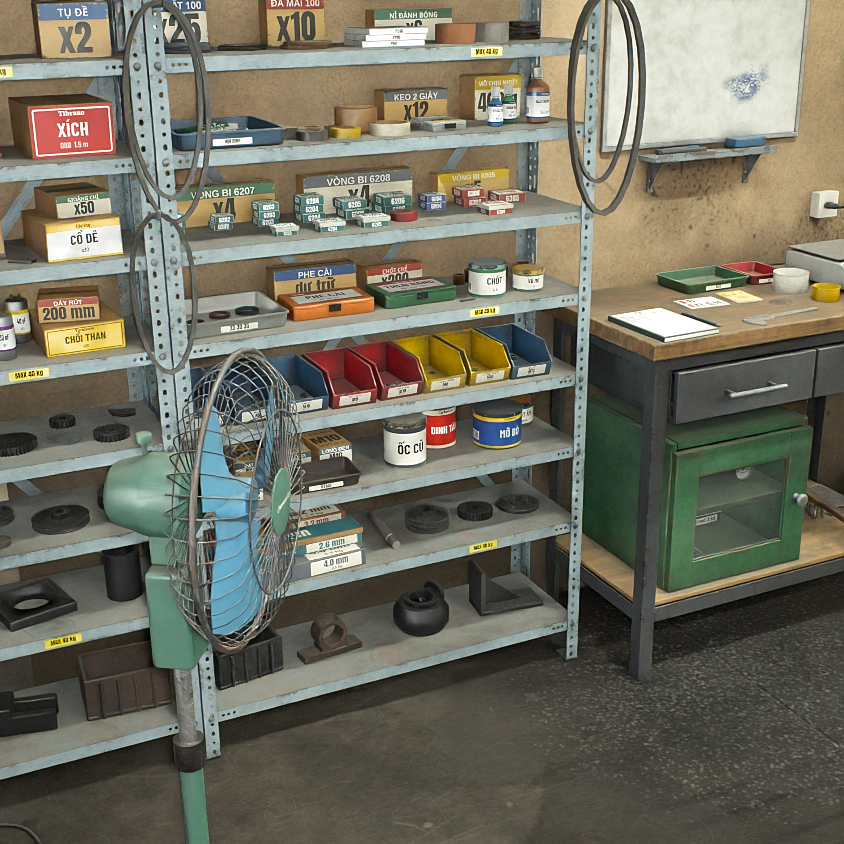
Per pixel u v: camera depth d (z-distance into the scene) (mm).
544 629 3125
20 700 2744
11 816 2624
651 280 3337
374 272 2859
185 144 2376
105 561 2668
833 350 3011
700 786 2692
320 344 2967
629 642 3274
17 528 2575
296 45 2469
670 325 2852
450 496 3209
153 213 2296
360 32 2546
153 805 2653
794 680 3089
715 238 3388
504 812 2617
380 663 2963
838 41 3362
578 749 2826
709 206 3345
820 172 3478
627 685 3077
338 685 2900
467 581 3383
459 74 2906
